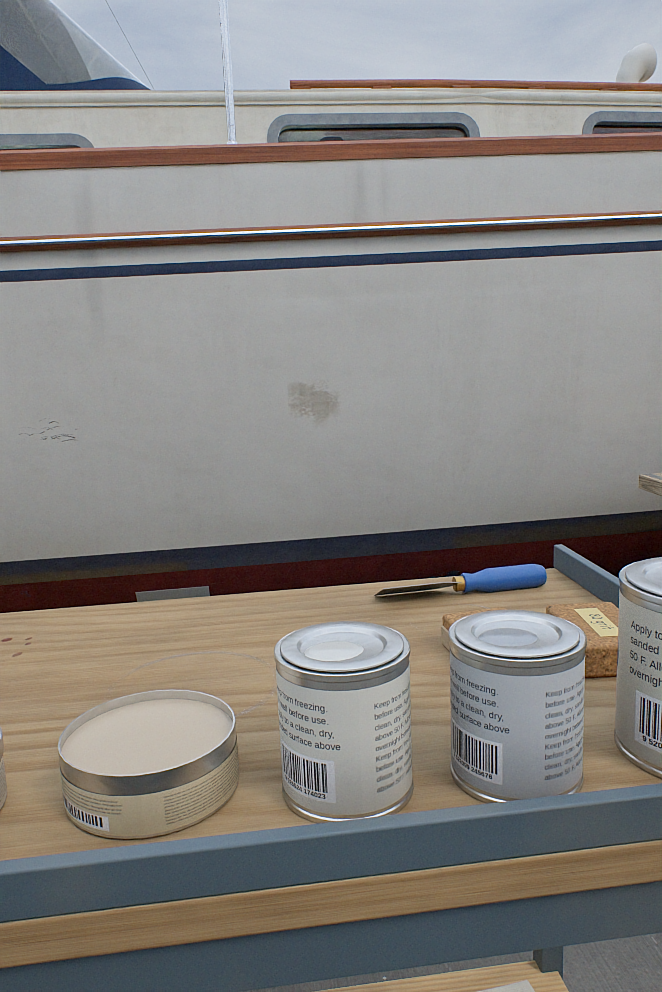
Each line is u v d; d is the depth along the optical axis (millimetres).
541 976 1039
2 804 506
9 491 2349
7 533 2416
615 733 560
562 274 2382
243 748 571
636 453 2626
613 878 449
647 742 514
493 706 476
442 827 428
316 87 2964
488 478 2575
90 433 2313
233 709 633
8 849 467
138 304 2226
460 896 438
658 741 507
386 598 885
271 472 2442
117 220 2173
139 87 3480
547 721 472
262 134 2829
